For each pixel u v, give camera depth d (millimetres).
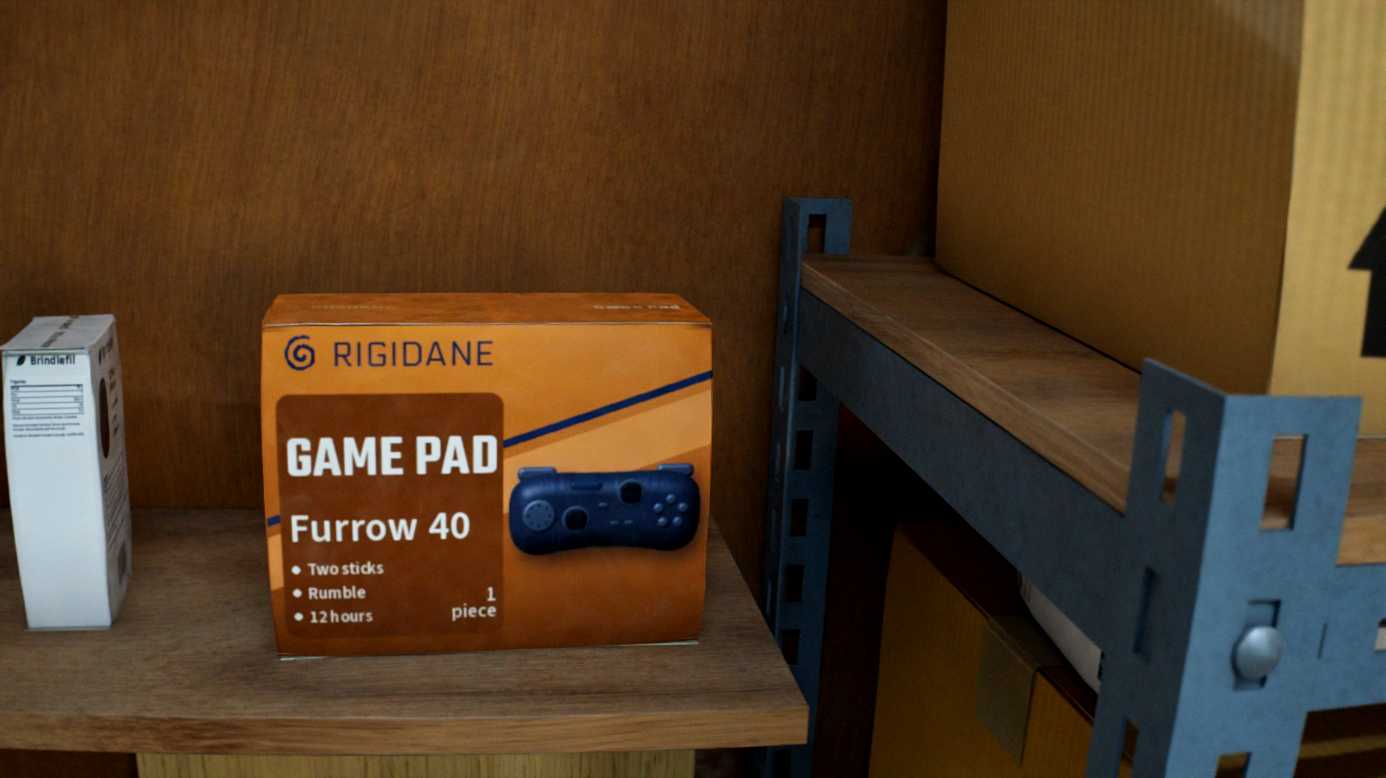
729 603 587
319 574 501
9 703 449
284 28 628
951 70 616
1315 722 438
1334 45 321
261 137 639
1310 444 270
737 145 677
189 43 622
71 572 508
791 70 672
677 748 486
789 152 682
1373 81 324
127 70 620
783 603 726
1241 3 349
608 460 516
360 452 493
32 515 498
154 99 626
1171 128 394
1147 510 297
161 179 635
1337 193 331
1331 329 341
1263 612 280
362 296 539
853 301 554
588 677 508
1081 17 461
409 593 511
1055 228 490
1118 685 309
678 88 665
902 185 695
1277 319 339
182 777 683
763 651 538
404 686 491
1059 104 484
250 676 489
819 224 693
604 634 533
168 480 672
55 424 493
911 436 477
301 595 501
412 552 507
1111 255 440
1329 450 271
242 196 644
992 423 400
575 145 664
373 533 502
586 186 670
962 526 641
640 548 528
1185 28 382
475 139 656
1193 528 276
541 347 500
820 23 668
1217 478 268
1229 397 264
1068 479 345
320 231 654
